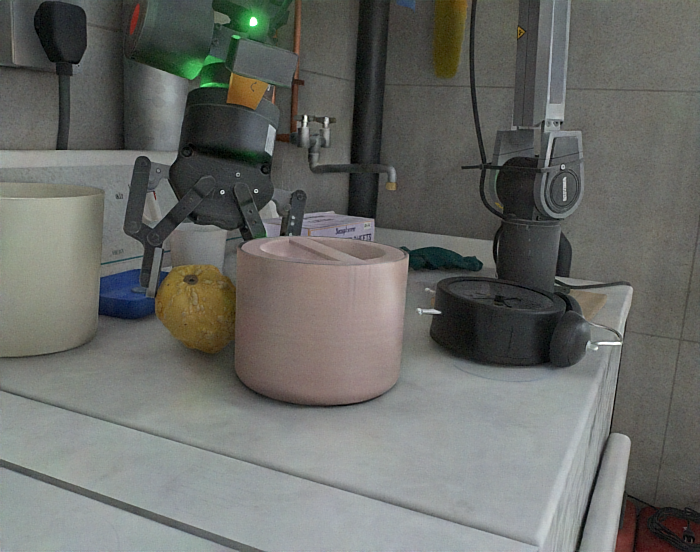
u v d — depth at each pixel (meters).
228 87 0.542
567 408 0.478
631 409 1.842
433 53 1.911
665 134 1.699
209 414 0.435
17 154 0.717
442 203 1.971
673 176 1.707
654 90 1.693
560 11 0.685
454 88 1.902
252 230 0.546
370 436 0.417
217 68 0.538
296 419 0.435
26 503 0.322
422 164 1.977
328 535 0.312
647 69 1.692
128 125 1.112
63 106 0.954
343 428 0.426
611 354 0.642
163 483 0.349
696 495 1.808
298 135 1.484
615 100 1.734
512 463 0.392
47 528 0.304
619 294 0.861
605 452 0.815
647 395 1.819
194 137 0.527
